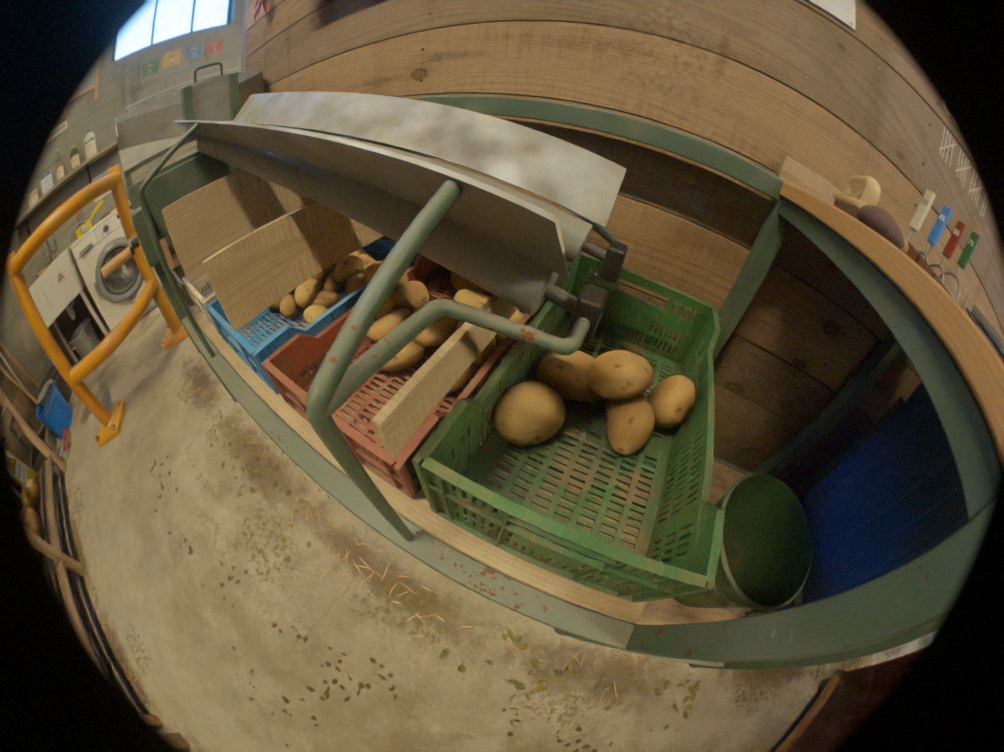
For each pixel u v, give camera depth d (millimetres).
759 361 588
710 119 355
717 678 417
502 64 440
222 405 901
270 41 477
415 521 370
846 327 407
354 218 321
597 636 287
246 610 460
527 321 592
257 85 559
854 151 210
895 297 100
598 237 622
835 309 408
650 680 458
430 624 570
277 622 471
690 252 540
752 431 709
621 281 662
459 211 236
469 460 413
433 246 290
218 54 845
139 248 709
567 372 474
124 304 984
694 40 261
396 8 377
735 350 610
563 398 524
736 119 328
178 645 258
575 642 559
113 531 367
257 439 842
